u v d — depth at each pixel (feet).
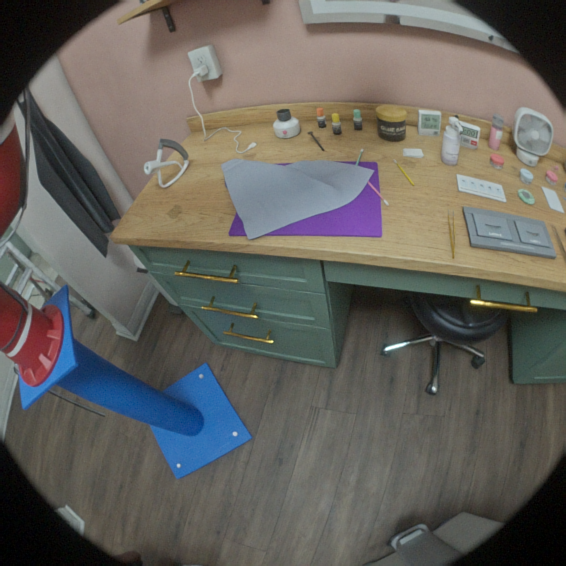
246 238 1.830
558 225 1.421
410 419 3.290
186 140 2.898
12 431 3.858
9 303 1.206
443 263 1.475
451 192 1.753
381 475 2.956
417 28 1.484
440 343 3.398
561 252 1.303
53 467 3.386
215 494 3.128
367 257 1.620
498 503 2.168
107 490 3.179
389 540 2.291
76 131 2.896
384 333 4.037
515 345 3.087
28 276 3.905
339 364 3.925
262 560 2.454
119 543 2.555
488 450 2.712
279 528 2.747
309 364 4.007
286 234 1.768
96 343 4.868
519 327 3.056
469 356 3.539
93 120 3.002
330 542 2.520
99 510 2.929
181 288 2.873
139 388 2.548
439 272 1.542
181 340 4.583
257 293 2.469
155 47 2.065
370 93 2.210
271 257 1.991
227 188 2.163
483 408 3.073
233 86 2.456
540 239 1.348
